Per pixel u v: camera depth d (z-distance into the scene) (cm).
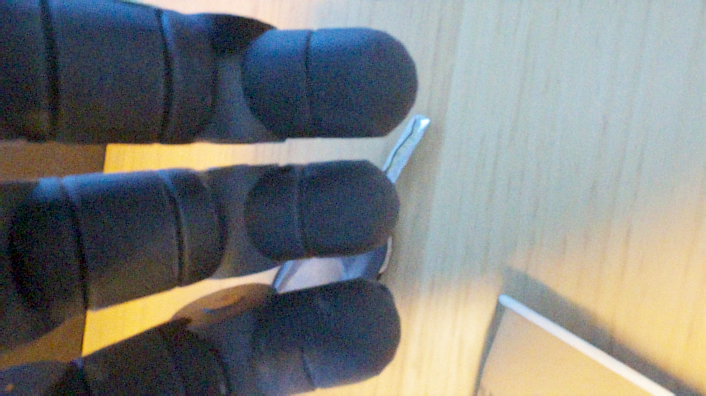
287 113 7.8
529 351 12.7
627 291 14.0
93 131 6.6
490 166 15.3
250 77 7.6
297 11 17.7
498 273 15.3
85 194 7.3
